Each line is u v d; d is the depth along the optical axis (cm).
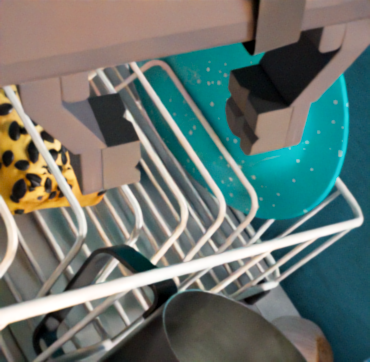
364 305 60.0
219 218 45.2
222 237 55.6
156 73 54.1
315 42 15.8
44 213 45.6
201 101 51.2
